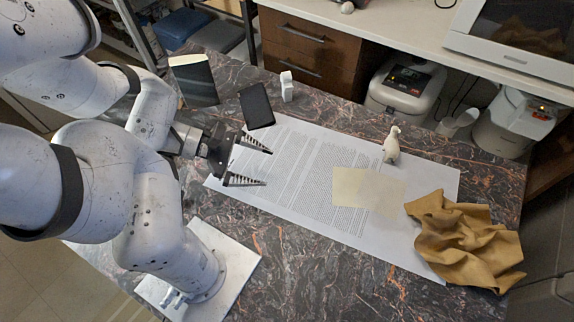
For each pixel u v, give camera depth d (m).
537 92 0.749
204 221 0.727
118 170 0.342
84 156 0.322
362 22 0.931
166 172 0.450
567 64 0.687
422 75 1.119
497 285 0.570
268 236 0.700
